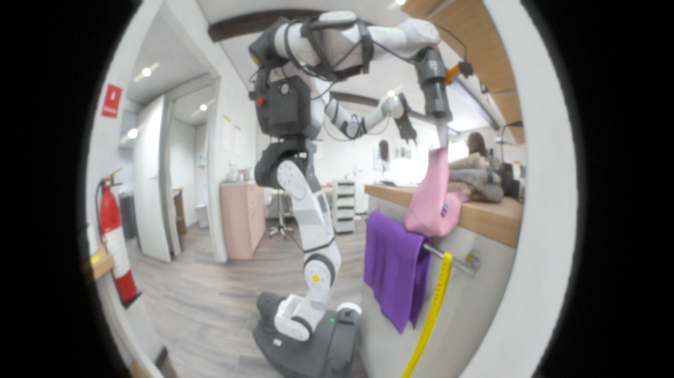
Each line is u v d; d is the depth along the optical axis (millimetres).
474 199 261
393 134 3993
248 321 893
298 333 611
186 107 1715
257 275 1484
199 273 1240
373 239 483
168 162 1245
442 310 243
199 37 636
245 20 831
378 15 987
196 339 544
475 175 231
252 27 946
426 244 272
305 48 243
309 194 527
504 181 297
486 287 144
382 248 421
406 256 311
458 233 228
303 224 575
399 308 321
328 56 259
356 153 3802
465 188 264
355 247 2243
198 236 2166
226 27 796
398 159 4118
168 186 1279
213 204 1486
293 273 1600
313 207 528
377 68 1936
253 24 913
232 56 1343
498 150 2337
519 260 76
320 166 3633
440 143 288
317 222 555
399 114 641
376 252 472
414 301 329
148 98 772
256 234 2000
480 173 218
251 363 584
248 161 2740
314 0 855
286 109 482
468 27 199
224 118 1575
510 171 324
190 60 847
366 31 203
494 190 213
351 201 2704
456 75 215
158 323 398
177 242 1431
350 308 828
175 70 805
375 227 467
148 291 555
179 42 521
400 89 2430
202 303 878
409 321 354
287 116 489
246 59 1507
